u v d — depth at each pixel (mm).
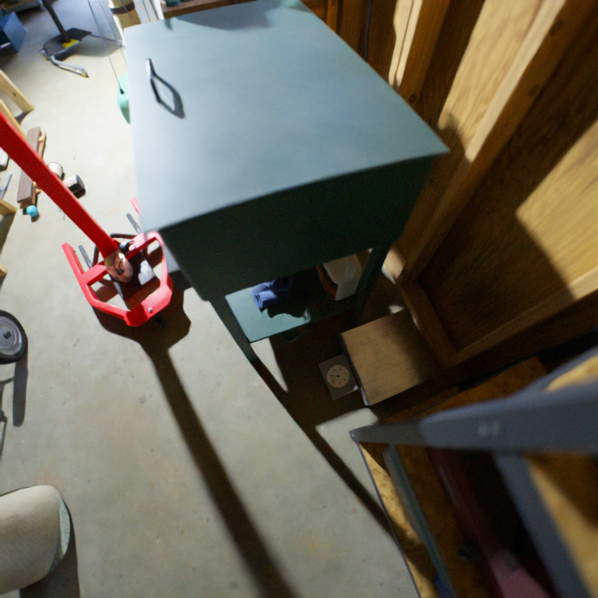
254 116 509
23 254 1452
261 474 1047
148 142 487
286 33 658
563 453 231
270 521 980
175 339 1257
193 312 1307
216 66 593
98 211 1559
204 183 441
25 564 757
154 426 1111
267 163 456
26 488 917
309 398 1160
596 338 514
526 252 721
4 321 1151
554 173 578
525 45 461
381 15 886
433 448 539
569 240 596
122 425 1110
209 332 1270
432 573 825
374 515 985
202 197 429
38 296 1346
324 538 956
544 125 559
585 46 435
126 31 698
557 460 229
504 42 565
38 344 1244
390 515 902
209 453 1075
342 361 1165
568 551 201
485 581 465
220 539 954
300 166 453
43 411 1123
